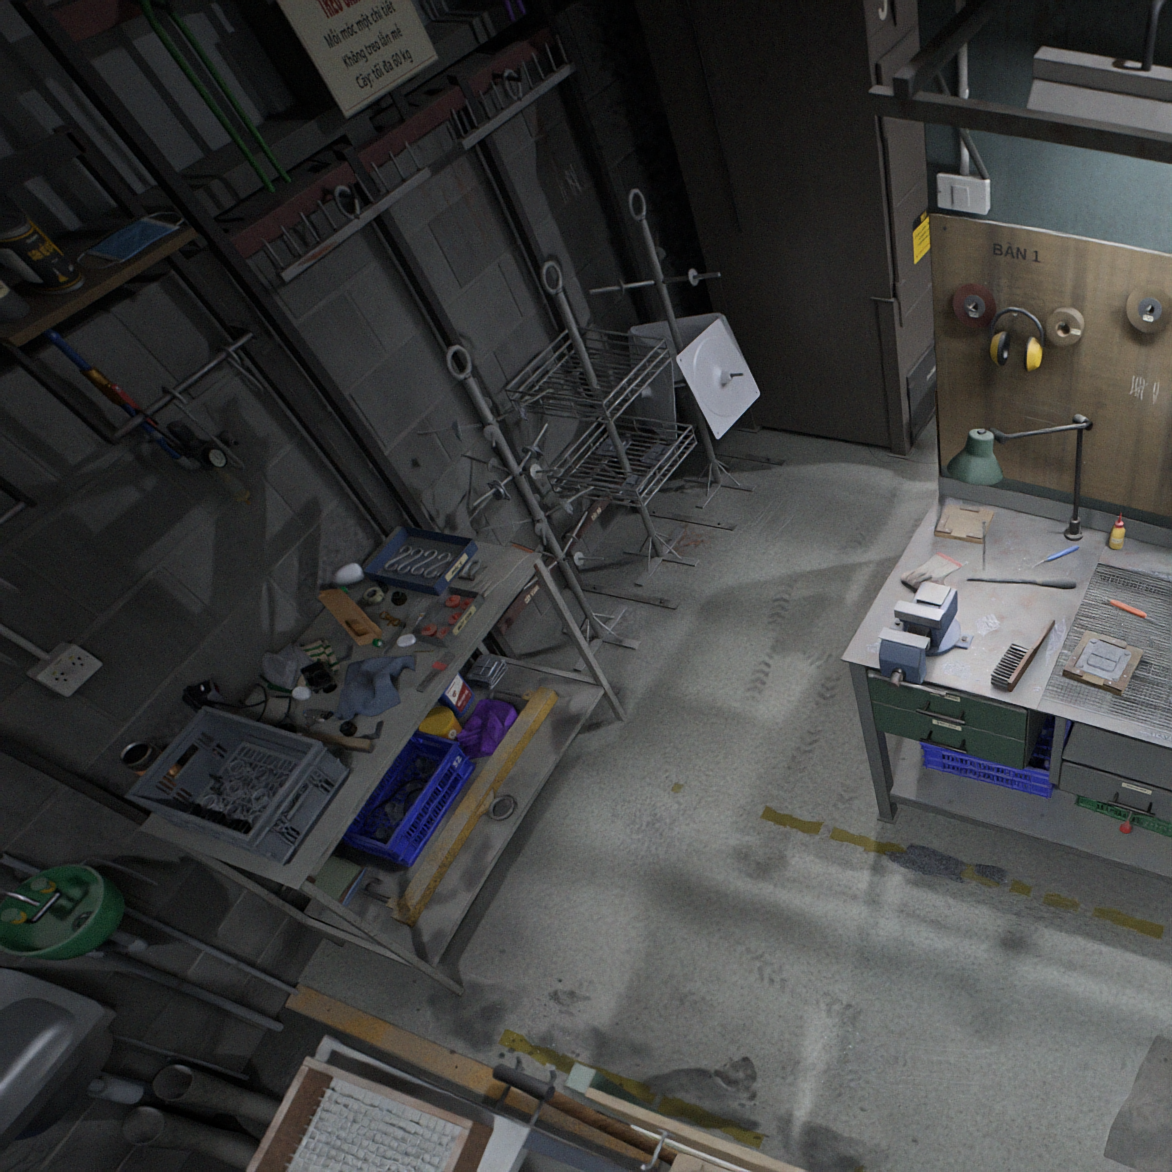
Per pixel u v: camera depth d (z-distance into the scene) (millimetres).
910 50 2626
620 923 2925
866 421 3797
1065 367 2081
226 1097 2417
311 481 2287
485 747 2910
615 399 2870
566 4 2548
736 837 3067
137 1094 2109
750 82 2592
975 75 1543
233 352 1903
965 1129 2682
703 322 3214
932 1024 2813
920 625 2231
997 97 1566
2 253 1537
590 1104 2674
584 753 3204
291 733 2022
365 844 2678
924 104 1288
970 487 2536
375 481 2483
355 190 2139
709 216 3047
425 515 2640
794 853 3046
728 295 3351
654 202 3153
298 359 2100
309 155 2022
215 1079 2392
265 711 2227
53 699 1874
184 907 2318
